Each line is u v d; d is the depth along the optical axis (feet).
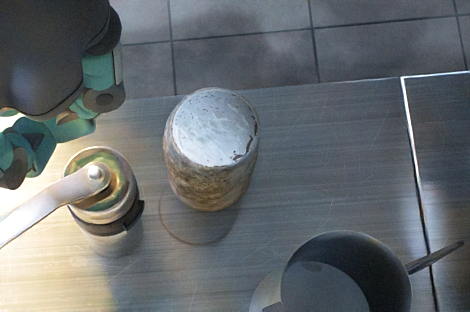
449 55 4.981
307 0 5.169
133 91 5.106
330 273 1.714
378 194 1.761
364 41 5.057
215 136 1.507
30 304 1.764
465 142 1.774
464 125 1.785
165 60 5.144
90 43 0.957
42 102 0.900
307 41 5.090
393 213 1.746
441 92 1.809
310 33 5.103
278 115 1.829
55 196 1.344
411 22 5.062
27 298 1.768
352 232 1.361
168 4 5.251
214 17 5.192
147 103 1.865
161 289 1.747
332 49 5.062
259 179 1.793
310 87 1.840
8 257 1.797
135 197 1.468
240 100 1.522
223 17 5.187
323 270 1.717
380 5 5.112
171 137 1.519
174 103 1.859
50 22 0.861
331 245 1.443
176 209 1.792
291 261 1.410
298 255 1.424
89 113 1.141
